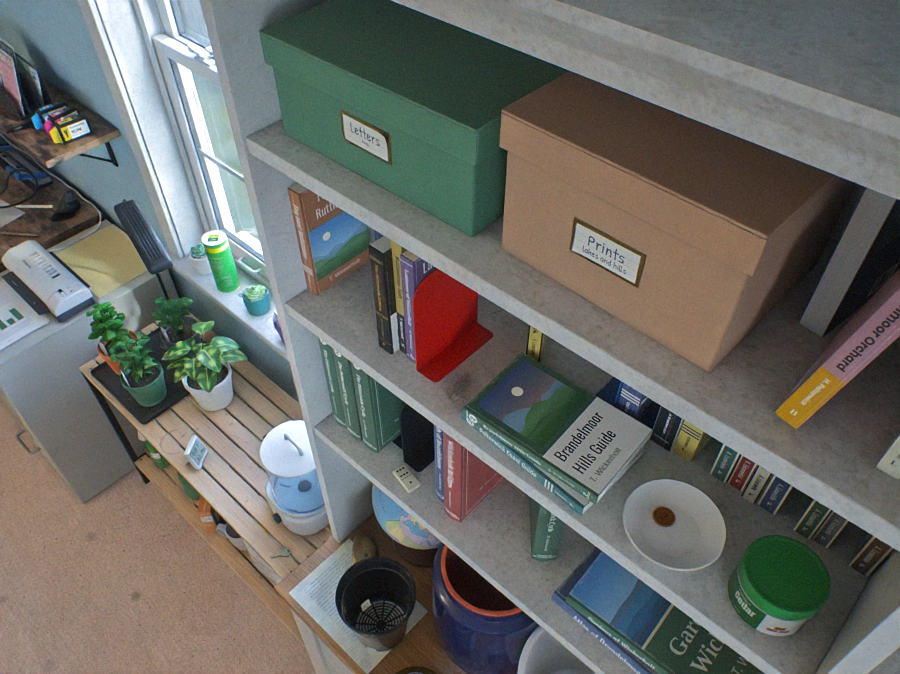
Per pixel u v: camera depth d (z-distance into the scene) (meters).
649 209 0.549
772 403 0.581
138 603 2.327
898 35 0.464
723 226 0.510
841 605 0.745
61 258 2.363
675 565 0.754
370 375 0.986
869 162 0.371
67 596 2.346
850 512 0.529
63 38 1.915
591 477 0.814
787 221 0.505
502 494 1.181
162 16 1.745
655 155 0.556
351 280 1.088
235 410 2.063
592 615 1.001
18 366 2.106
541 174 0.619
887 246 0.585
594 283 0.644
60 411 2.295
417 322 0.903
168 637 2.252
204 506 2.259
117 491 2.607
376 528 1.608
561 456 0.833
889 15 0.484
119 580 2.380
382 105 0.698
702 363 0.601
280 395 2.097
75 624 2.284
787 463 0.545
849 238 0.565
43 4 1.881
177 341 2.130
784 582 0.702
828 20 0.480
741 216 0.504
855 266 0.572
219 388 1.985
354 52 0.732
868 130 0.345
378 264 0.873
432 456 1.231
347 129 0.765
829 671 0.642
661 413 0.843
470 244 0.720
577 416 0.871
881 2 0.498
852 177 0.387
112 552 2.447
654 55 0.402
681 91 0.422
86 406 2.361
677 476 0.851
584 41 0.437
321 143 0.816
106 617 2.297
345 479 1.461
